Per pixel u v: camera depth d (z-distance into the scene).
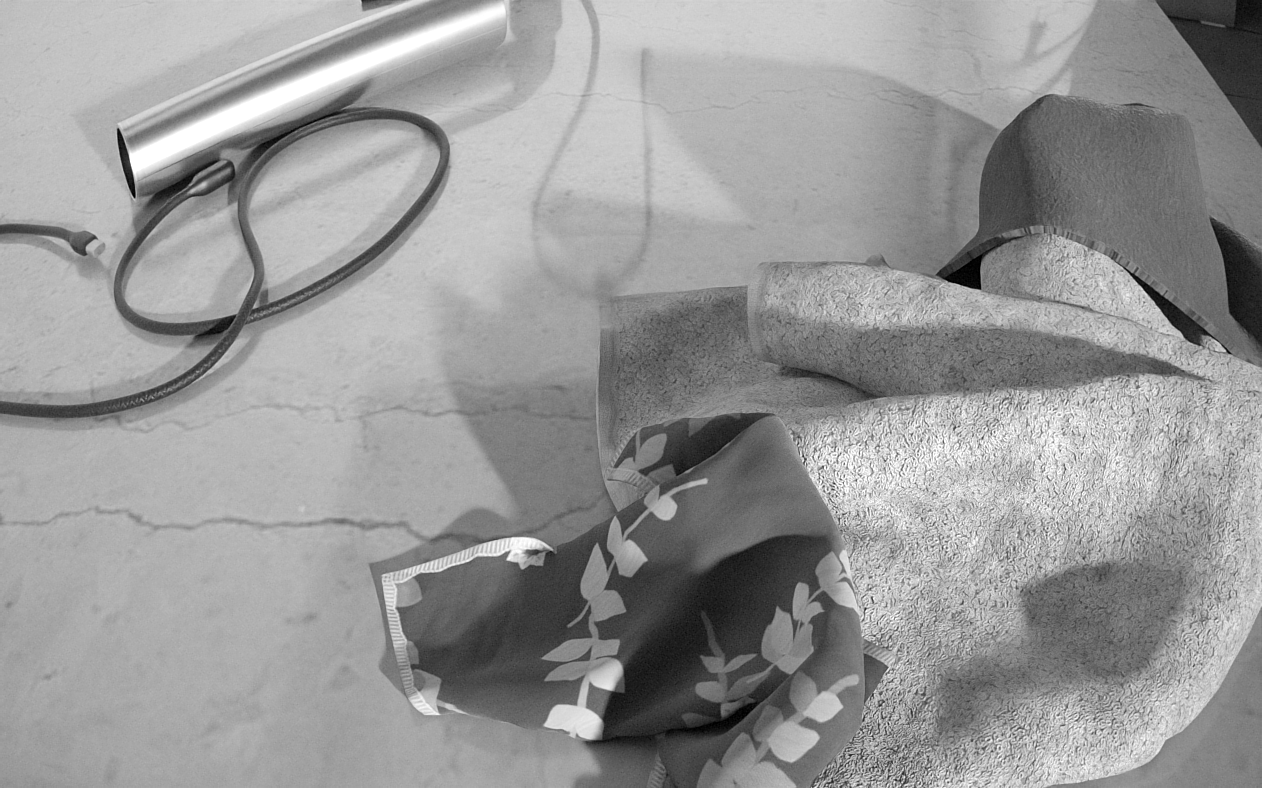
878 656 0.353
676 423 0.391
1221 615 0.331
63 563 0.407
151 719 0.355
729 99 0.659
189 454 0.451
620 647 0.355
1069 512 0.367
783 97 0.660
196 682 0.367
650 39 0.726
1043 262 0.442
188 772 0.340
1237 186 0.590
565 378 0.478
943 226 0.555
